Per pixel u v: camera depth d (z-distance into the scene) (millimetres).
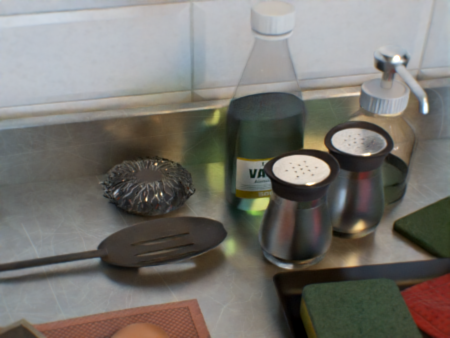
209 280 661
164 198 706
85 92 734
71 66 712
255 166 688
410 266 654
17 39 683
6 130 714
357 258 684
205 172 777
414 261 652
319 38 742
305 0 712
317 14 724
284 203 625
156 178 722
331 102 764
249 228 713
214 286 656
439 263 656
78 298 643
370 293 605
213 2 697
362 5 726
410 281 658
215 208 734
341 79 783
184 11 697
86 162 757
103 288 652
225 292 650
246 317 629
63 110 743
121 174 722
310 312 590
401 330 577
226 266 674
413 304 629
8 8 662
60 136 730
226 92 766
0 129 712
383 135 660
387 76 666
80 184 760
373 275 653
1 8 661
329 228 652
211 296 647
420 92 615
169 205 708
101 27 691
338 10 725
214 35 719
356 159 633
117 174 728
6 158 736
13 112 735
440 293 645
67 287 653
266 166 623
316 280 648
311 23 729
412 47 770
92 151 749
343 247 694
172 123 745
